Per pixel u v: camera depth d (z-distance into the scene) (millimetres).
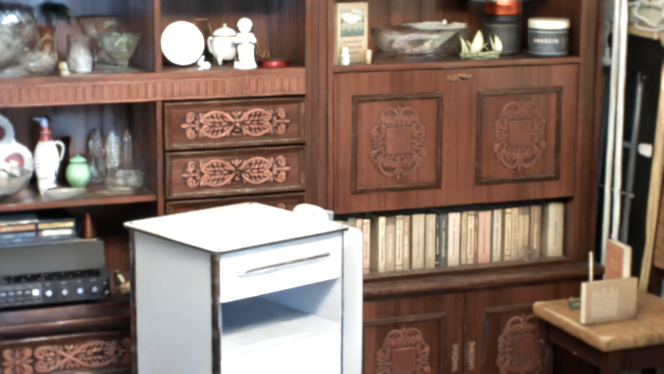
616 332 4274
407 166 4541
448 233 4708
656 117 4745
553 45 4677
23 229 4220
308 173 4428
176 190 4280
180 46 4335
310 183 4437
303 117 4375
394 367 4579
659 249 4671
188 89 4241
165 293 3780
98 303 4264
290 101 4352
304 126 4379
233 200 4343
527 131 4672
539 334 4627
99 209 4575
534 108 4665
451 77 4542
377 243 4638
